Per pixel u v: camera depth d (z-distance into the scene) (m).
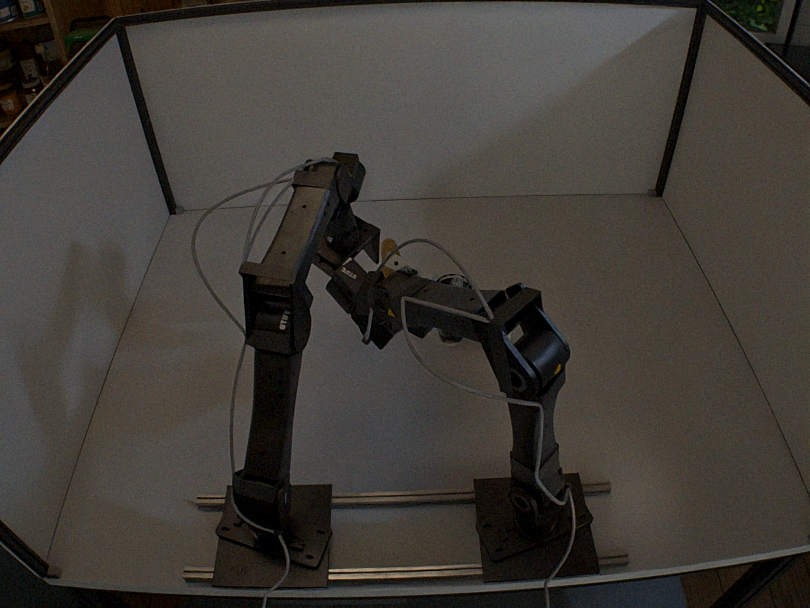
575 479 1.067
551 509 0.946
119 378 1.291
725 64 1.289
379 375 1.286
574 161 1.659
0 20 1.638
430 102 1.531
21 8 1.626
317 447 1.163
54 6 1.624
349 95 1.511
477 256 1.550
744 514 1.021
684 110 1.528
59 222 1.118
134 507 1.069
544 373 0.746
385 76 1.479
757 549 0.970
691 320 1.371
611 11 1.367
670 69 1.468
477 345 1.338
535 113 1.557
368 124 1.569
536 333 0.773
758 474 1.077
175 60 1.422
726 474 1.083
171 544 1.018
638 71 1.474
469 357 1.314
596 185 1.714
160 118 1.528
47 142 1.068
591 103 1.537
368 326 0.964
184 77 1.455
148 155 1.565
